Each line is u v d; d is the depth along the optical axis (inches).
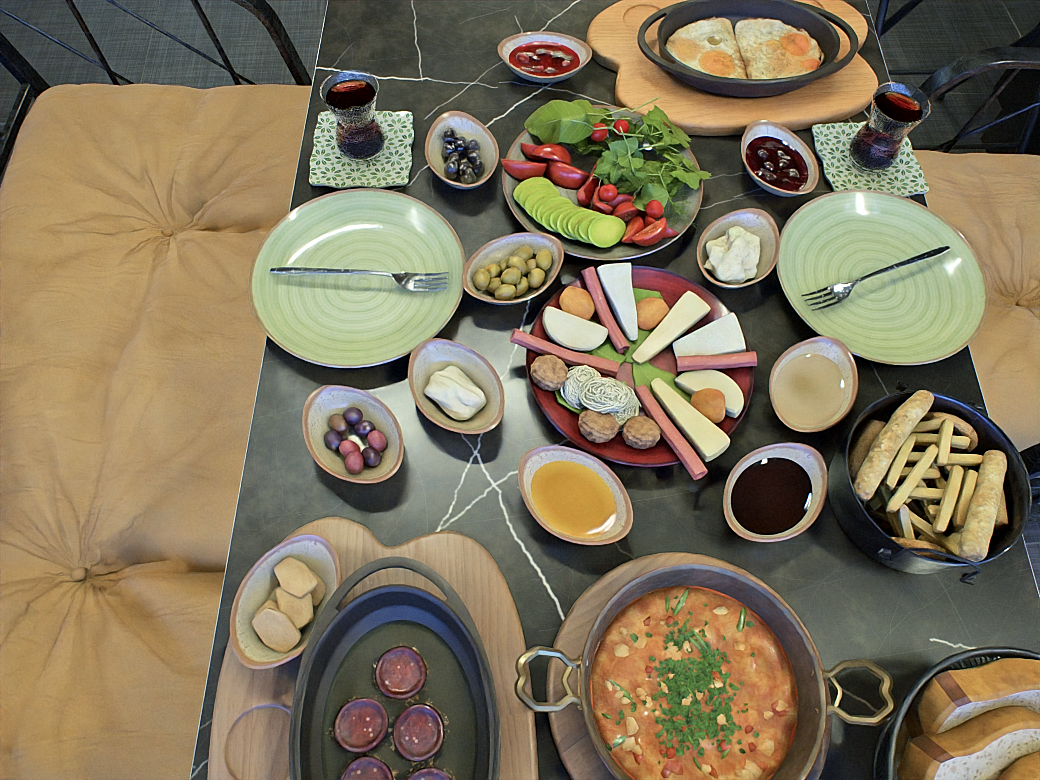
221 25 82.49
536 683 26.06
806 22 38.74
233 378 41.54
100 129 49.96
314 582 25.74
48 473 39.32
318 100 37.92
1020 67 46.91
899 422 27.45
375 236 33.93
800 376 30.67
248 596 25.66
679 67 36.39
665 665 24.99
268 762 24.23
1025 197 48.92
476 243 34.20
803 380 30.59
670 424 29.26
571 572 27.76
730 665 25.12
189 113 51.19
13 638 36.22
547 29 40.52
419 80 38.65
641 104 37.11
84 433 40.64
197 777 24.57
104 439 40.65
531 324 32.38
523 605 27.21
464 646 25.35
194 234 47.29
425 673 25.03
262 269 32.38
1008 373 42.74
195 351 42.27
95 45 52.76
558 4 41.42
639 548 28.20
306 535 26.08
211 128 50.21
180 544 38.25
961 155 50.80
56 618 37.61
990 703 22.59
